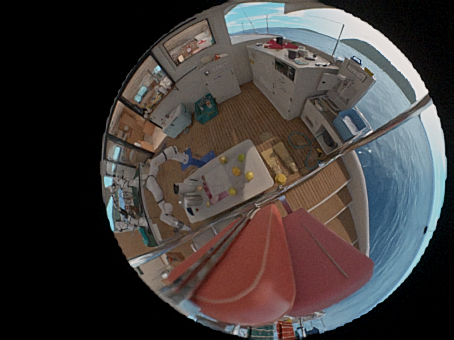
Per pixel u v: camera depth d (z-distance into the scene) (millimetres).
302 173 1366
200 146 1458
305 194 1561
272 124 1496
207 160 1400
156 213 1207
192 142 1481
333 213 1721
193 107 1508
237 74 1393
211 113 1473
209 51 581
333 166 1631
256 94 1626
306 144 1437
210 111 1381
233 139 1463
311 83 828
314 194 1558
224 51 735
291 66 618
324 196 1548
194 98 1329
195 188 728
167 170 1396
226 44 602
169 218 379
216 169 755
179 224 433
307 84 832
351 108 843
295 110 1293
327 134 1208
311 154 1411
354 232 1818
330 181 1588
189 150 924
